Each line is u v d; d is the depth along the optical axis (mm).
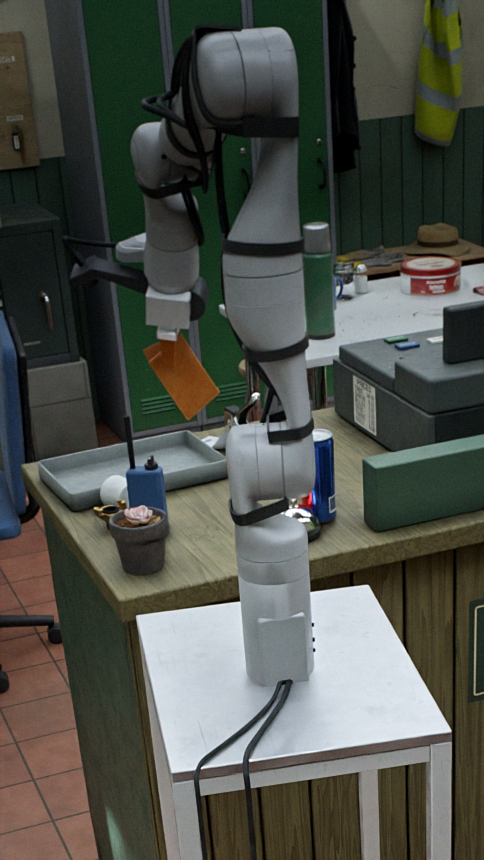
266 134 1501
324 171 5167
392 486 2258
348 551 2240
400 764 1733
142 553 2173
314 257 3837
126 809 2632
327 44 4996
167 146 1698
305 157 5160
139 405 5376
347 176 5713
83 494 2425
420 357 2499
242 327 1609
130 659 2254
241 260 1565
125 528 2146
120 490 2372
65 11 4768
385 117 5657
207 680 1862
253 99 1475
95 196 5002
